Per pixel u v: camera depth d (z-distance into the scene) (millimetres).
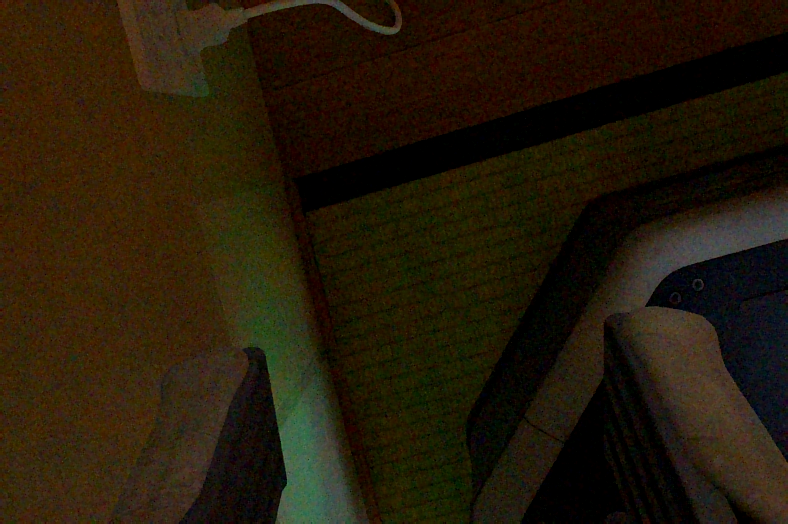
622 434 112
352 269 826
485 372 827
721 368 103
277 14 802
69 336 353
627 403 105
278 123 814
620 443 111
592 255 629
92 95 429
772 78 774
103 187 417
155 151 498
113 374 383
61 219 369
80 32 432
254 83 788
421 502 847
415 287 823
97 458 352
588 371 558
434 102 800
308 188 819
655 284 548
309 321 785
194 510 91
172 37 555
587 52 784
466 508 844
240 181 664
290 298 735
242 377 112
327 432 756
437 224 814
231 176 643
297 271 784
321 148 814
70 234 373
